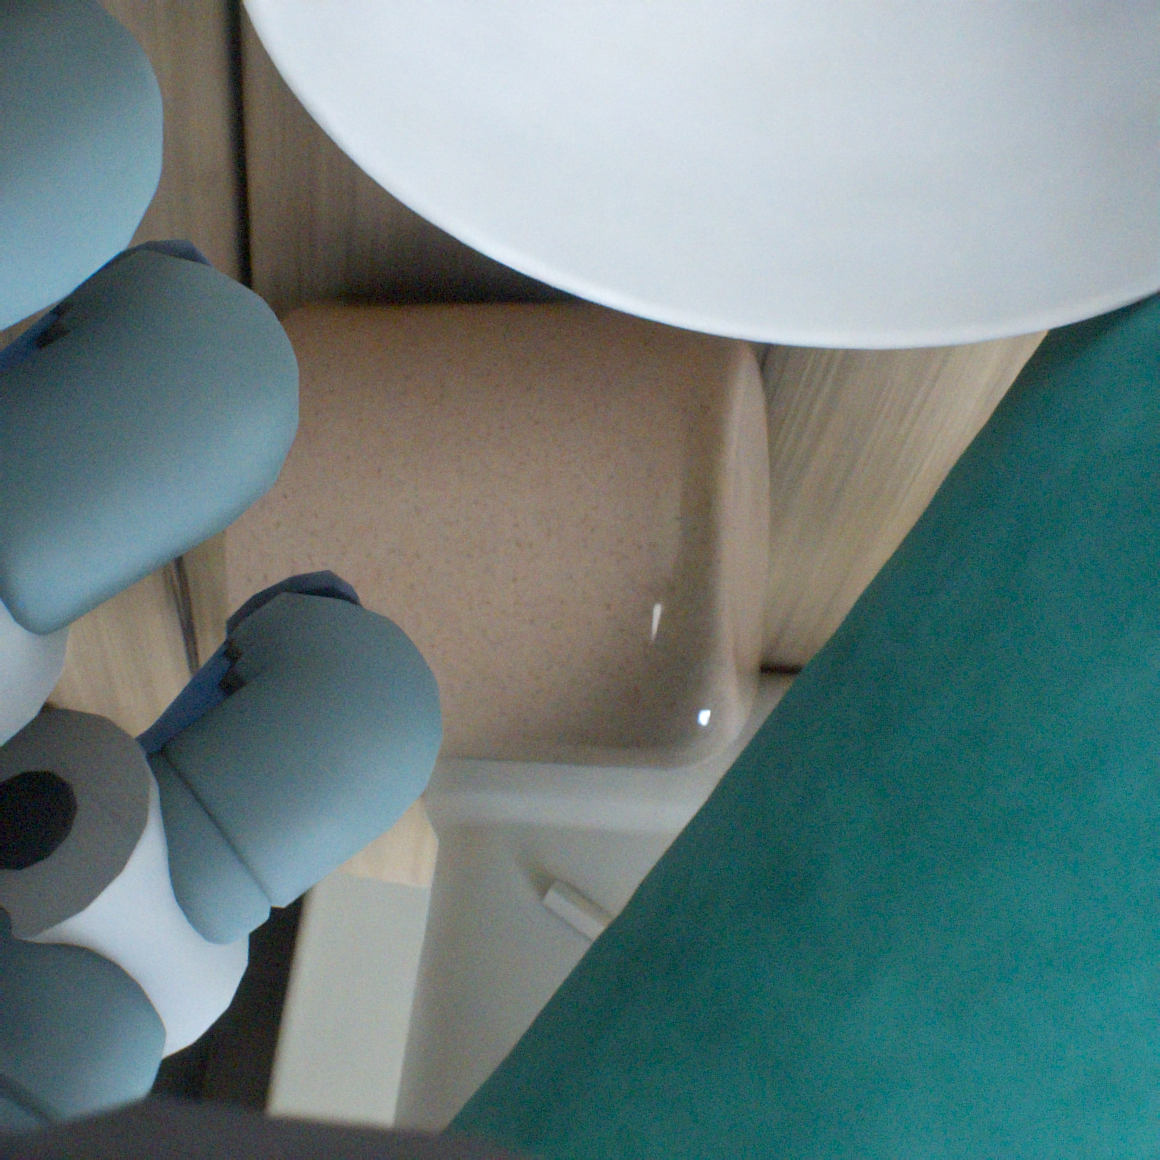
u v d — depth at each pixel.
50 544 0.132
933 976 0.195
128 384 0.134
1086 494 0.194
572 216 0.213
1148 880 0.184
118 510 0.134
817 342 0.213
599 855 0.415
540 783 0.422
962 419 0.337
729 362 0.284
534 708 0.283
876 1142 0.199
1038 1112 0.191
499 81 0.212
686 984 0.220
